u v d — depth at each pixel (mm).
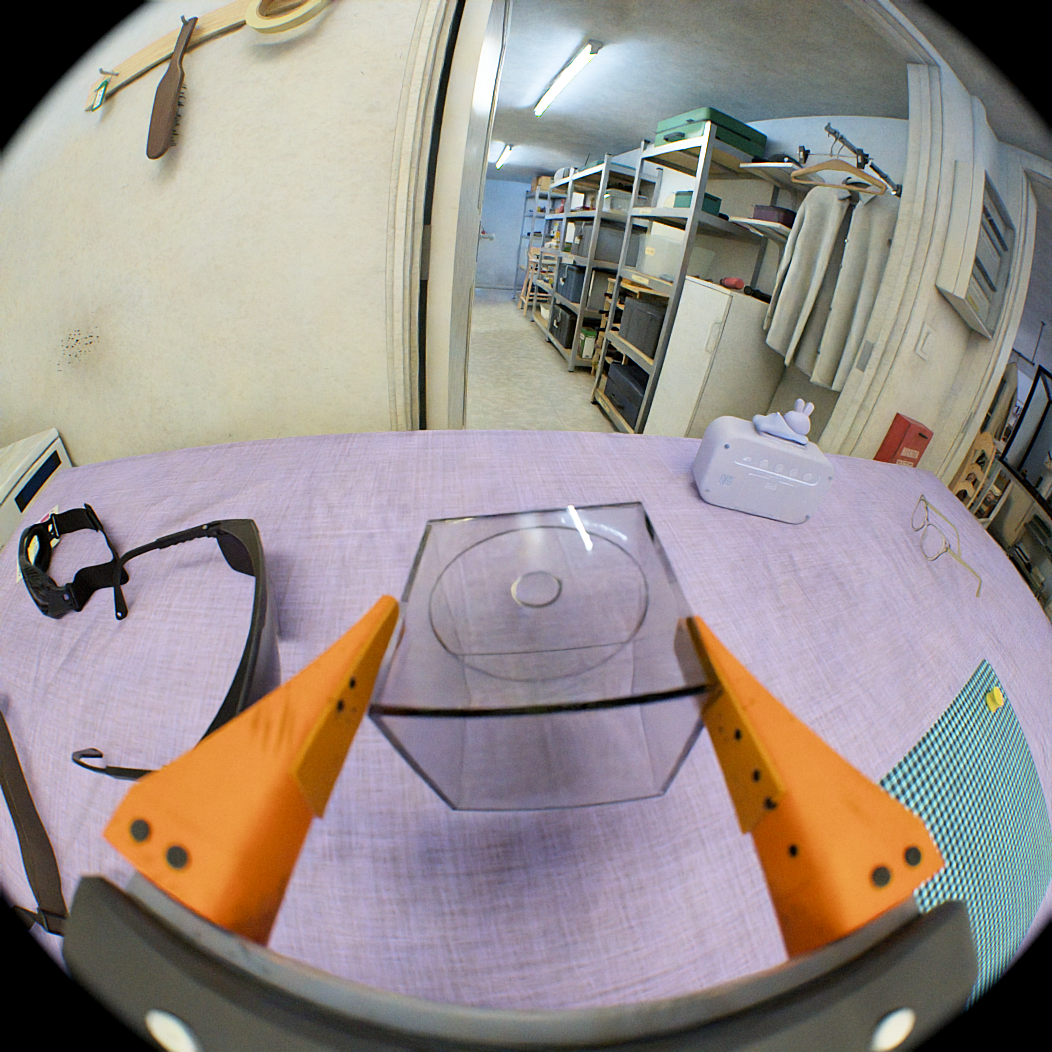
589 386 2823
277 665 158
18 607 116
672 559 285
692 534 311
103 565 163
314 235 343
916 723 175
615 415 2219
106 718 112
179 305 332
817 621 251
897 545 352
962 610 274
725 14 300
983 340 498
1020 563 1864
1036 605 300
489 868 124
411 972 78
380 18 142
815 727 183
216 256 312
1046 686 163
